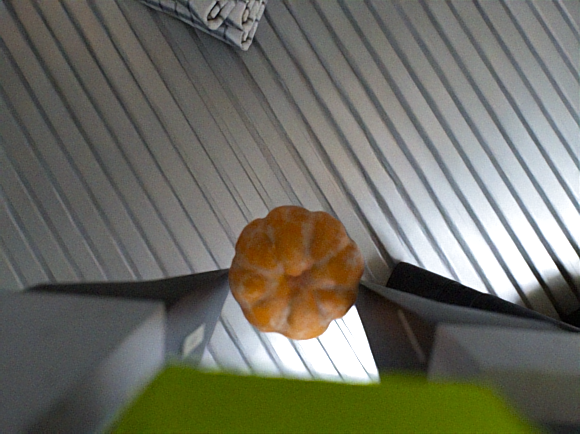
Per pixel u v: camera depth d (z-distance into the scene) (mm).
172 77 268
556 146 272
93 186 263
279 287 77
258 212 265
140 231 268
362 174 280
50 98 265
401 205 268
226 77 269
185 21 263
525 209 273
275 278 77
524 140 272
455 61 274
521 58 275
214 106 268
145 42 281
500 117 272
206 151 275
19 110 264
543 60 276
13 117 266
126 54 269
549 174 271
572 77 275
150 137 266
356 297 87
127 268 261
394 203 268
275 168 279
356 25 277
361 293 91
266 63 282
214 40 270
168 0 250
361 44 273
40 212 264
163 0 250
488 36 275
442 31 277
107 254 261
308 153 268
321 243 77
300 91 270
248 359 272
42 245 260
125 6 271
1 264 259
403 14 278
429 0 275
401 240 278
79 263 260
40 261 263
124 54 280
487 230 268
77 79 269
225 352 260
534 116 273
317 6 277
